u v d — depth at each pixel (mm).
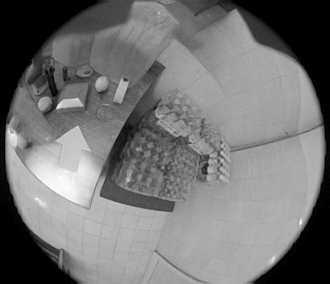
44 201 334
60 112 176
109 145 277
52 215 347
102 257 487
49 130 151
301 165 206
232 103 501
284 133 421
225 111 579
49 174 136
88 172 222
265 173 535
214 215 744
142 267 687
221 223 640
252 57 193
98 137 259
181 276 391
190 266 486
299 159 241
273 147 534
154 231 1029
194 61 359
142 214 1013
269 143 552
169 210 1098
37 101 99
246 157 763
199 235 716
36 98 91
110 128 288
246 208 540
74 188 183
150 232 993
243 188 660
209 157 794
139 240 871
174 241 861
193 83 483
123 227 828
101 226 687
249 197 571
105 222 732
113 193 781
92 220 653
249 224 431
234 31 121
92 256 414
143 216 1013
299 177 199
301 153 227
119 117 313
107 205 811
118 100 294
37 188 310
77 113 220
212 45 246
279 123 396
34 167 96
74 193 178
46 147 140
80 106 207
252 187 591
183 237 824
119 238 746
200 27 175
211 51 277
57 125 172
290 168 318
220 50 253
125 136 974
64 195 155
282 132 431
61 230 343
